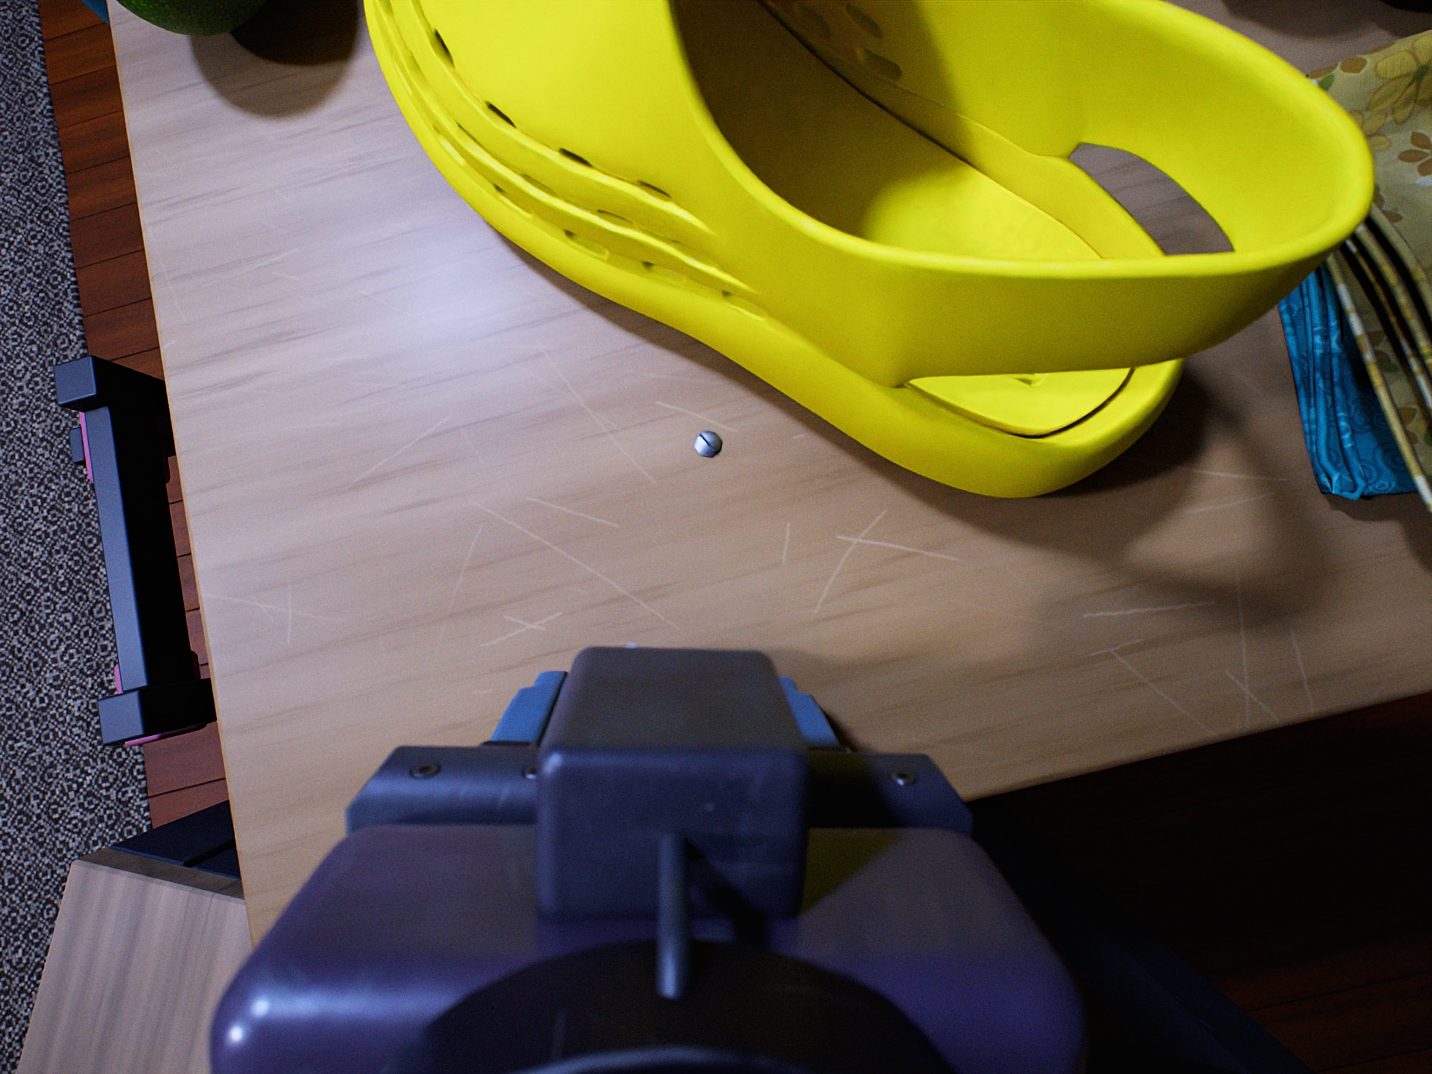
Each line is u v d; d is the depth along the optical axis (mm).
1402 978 826
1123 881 860
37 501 1020
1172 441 195
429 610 205
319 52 229
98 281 1059
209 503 214
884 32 164
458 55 167
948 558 196
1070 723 189
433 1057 59
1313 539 189
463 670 202
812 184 184
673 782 74
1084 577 193
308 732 204
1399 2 204
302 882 199
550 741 76
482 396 211
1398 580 187
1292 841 851
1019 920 81
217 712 207
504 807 99
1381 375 169
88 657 987
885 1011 66
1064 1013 72
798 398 187
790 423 204
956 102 166
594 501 205
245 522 213
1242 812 859
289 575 210
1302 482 191
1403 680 184
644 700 87
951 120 171
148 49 234
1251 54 108
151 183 228
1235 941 843
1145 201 203
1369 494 179
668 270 179
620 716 82
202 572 212
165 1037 273
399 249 219
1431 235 162
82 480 1018
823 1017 60
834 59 185
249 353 219
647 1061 53
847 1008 63
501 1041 57
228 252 223
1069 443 157
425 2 170
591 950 64
